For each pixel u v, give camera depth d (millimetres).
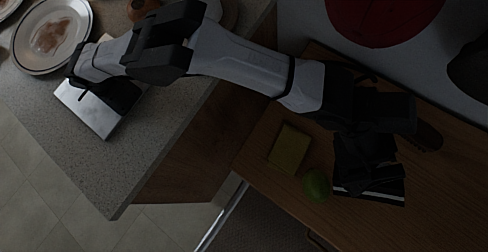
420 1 370
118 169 639
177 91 697
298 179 679
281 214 1303
